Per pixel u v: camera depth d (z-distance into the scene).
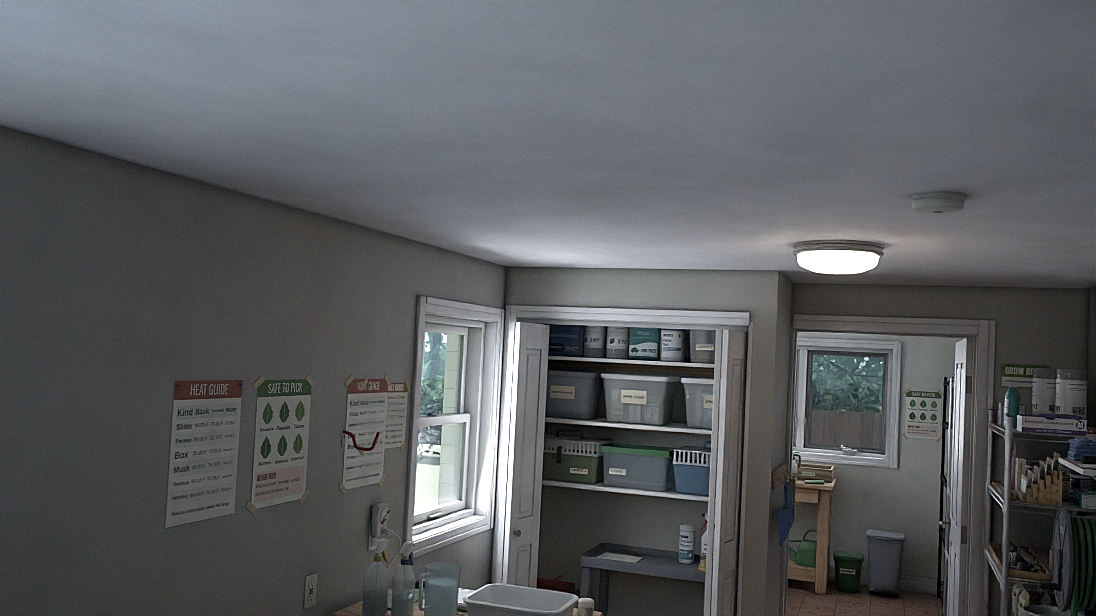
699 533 5.174
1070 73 1.411
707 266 4.440
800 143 1.932
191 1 1.296
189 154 2.373
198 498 2.804
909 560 7.965
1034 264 3.735
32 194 2.235
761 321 4.481
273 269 3.109
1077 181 2.162
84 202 2.379
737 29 1.297
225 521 2.926
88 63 1.619
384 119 1.907
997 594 4.643
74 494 2.380
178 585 2.741
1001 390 4.687
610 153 2.115
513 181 2.517
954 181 2.230
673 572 4.733
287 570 3.237
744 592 4.439
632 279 4.717
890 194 2.431
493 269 4.807
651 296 4.678
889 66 1.420
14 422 2.210
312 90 1.718
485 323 4.879
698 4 1.214
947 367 7.945
